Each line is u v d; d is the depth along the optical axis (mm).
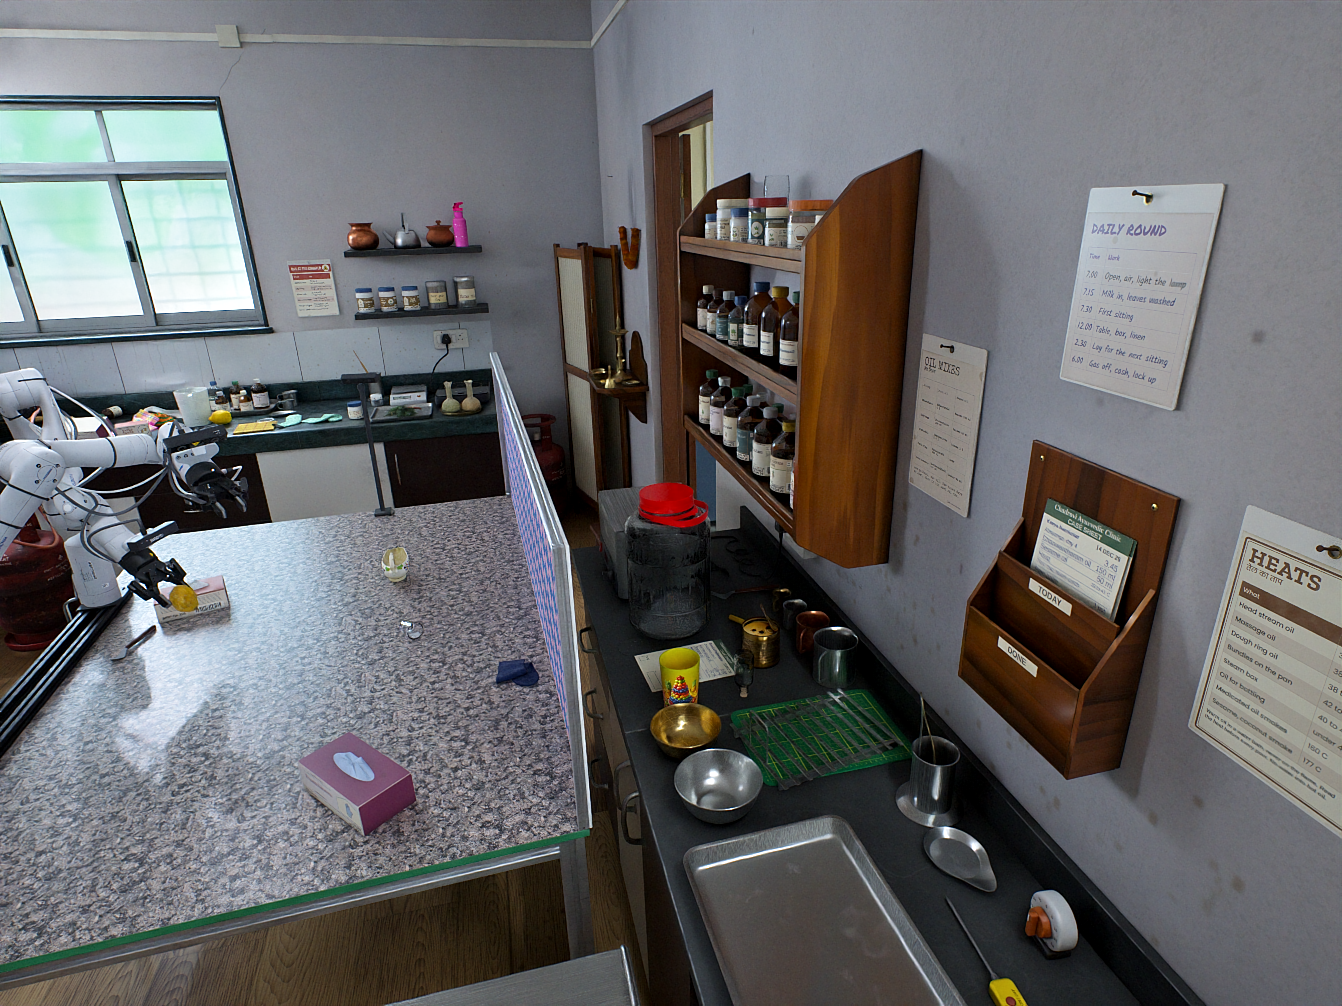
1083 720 929
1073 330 967
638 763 1406
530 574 2413
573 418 4580
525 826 1459
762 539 2211
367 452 3918
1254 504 765
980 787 1261
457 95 4048
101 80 3666
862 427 1401
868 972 1014
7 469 1539
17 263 3943
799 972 1016
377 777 1493
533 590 2356
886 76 1334
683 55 2509
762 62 1868
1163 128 817
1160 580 879
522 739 1699
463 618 2209
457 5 3911
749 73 1959
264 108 3861
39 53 3576
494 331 4507
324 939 2043
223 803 1535
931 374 1292
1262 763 780
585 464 4542
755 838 1195
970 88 1119
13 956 1226
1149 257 846
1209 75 761
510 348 4563
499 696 1851
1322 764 721
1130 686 929
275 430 3794
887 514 1481
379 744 1694
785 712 1531
